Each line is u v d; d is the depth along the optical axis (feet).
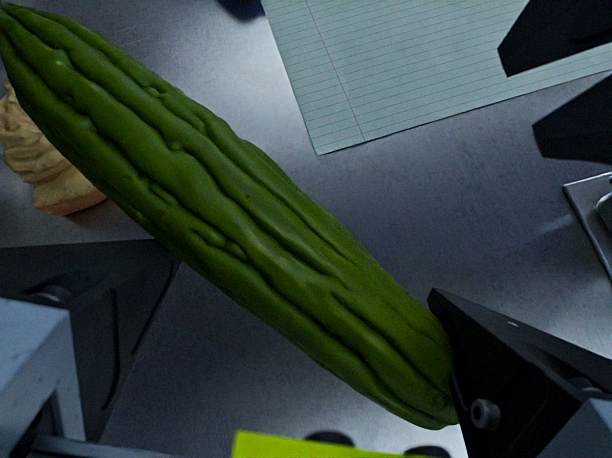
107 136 0.299
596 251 0.806
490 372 0.280
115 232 0.892
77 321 0.181
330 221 0.332
